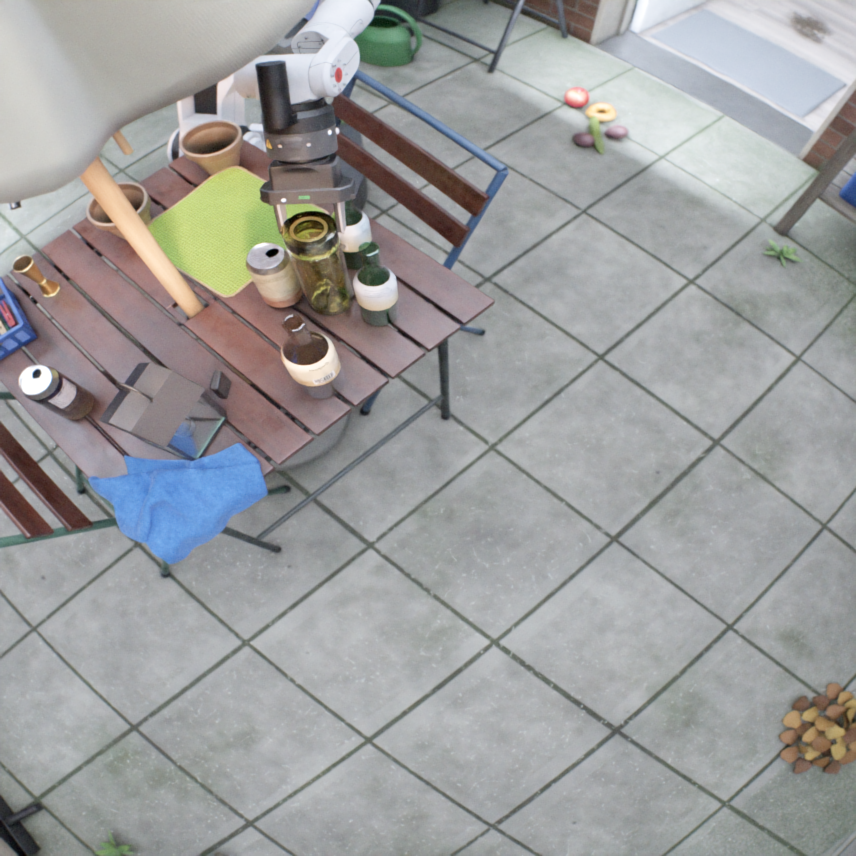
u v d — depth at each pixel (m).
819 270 2.001
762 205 2.084
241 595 1.660
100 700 1.553
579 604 1.660
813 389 1.861
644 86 2.270
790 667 1.596
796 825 1.438
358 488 1.758
